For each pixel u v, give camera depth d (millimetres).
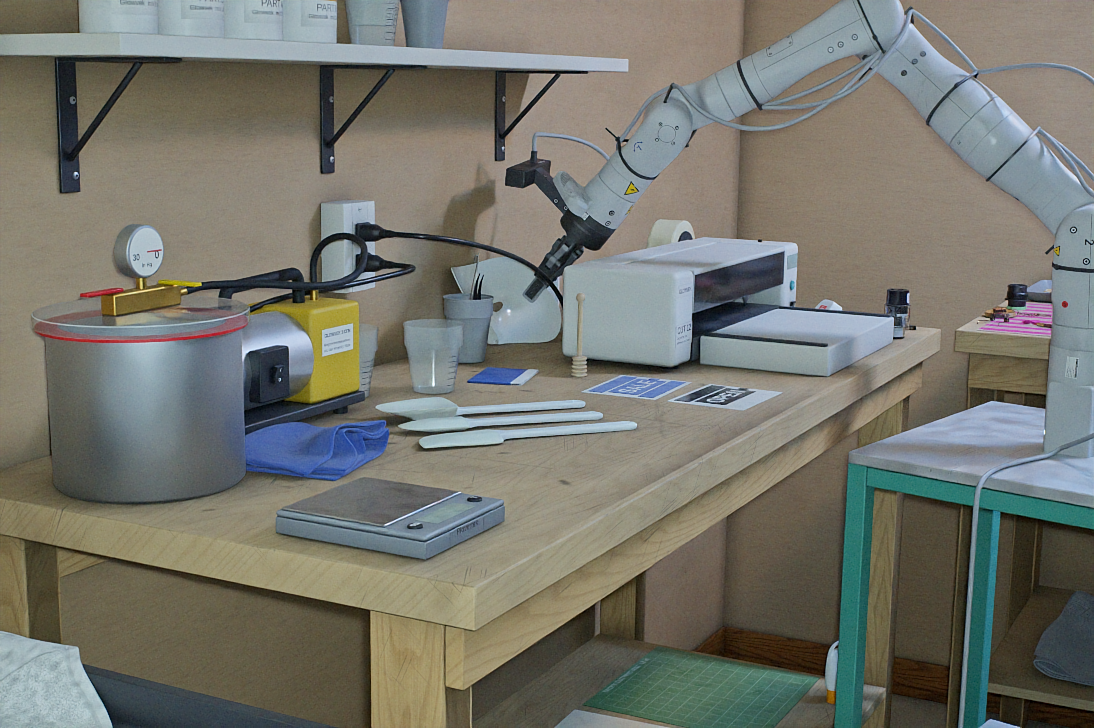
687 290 2053
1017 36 2960
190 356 1370
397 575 1195
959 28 3009
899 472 1992
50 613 1457
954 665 2585
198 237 1746
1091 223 1963
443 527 1243
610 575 1440
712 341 2102
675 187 2970
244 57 1525
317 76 1916
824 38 2072
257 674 1924
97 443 1366
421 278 2180
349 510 1280
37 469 1497
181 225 1718
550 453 1591
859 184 3152
